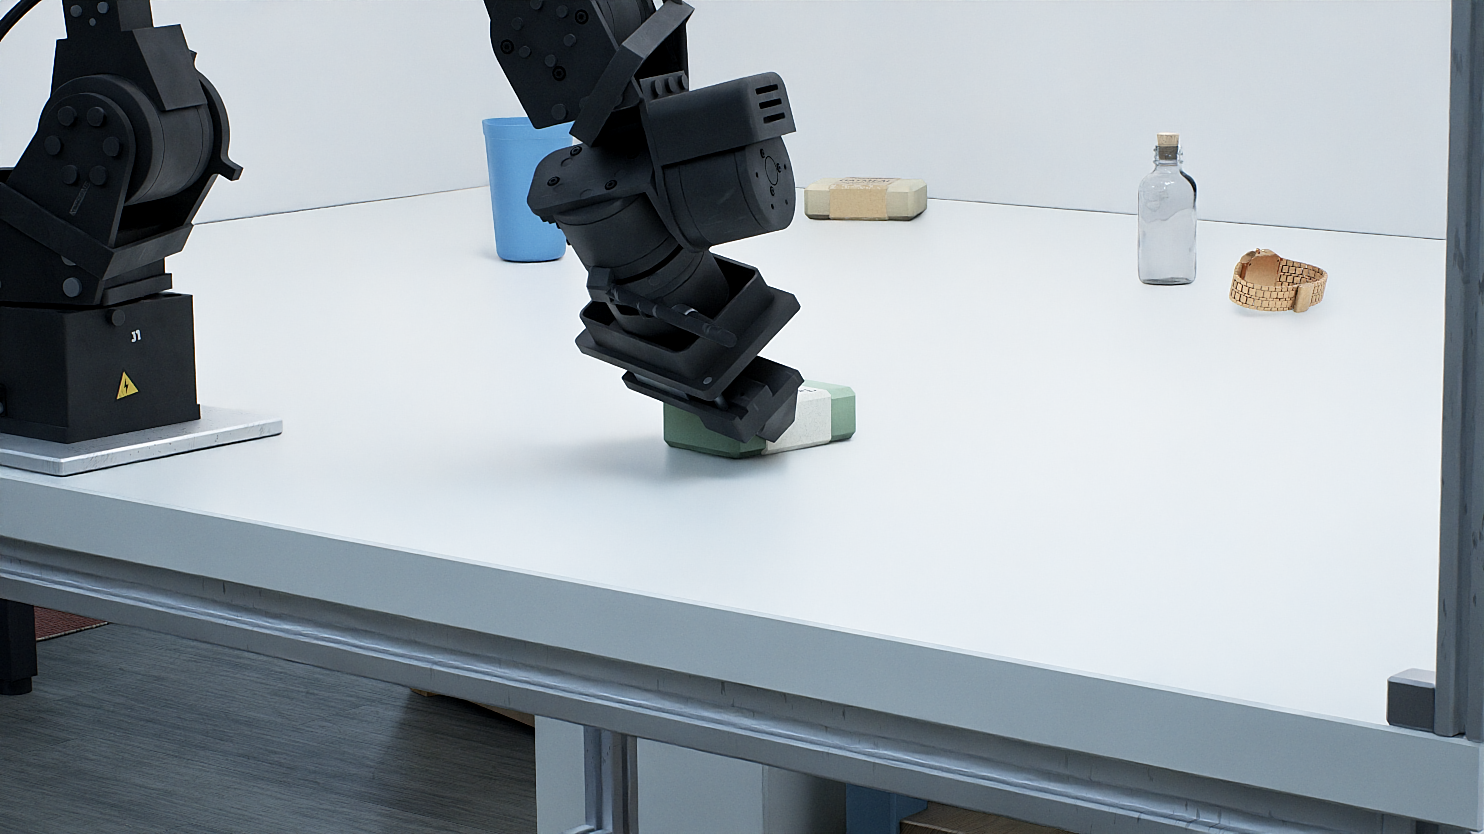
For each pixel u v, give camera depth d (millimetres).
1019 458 1741
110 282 1775
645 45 1652
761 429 1722
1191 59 2682
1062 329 2157
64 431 1761
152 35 1768
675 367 1701
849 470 1715
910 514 1609
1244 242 2561
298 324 2217
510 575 1509
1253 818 1298
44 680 4589
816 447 1777
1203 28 2671
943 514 1608
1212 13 2664
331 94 2847
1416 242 2550
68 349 1756
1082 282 2363
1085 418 1850
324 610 1606
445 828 3907
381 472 1725
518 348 2109
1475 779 1214
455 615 1535
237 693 4511
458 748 4237
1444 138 2551
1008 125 2803
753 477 1701
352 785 4083
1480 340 1188
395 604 1559
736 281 1735
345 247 2597
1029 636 1373
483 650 1541
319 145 2842
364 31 2867
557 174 1684
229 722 4369
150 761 4195
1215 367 2008
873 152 2897
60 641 4803
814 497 1650
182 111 1774
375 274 2447
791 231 2659
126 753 4232
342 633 1612
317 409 1906
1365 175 2598
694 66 3010
